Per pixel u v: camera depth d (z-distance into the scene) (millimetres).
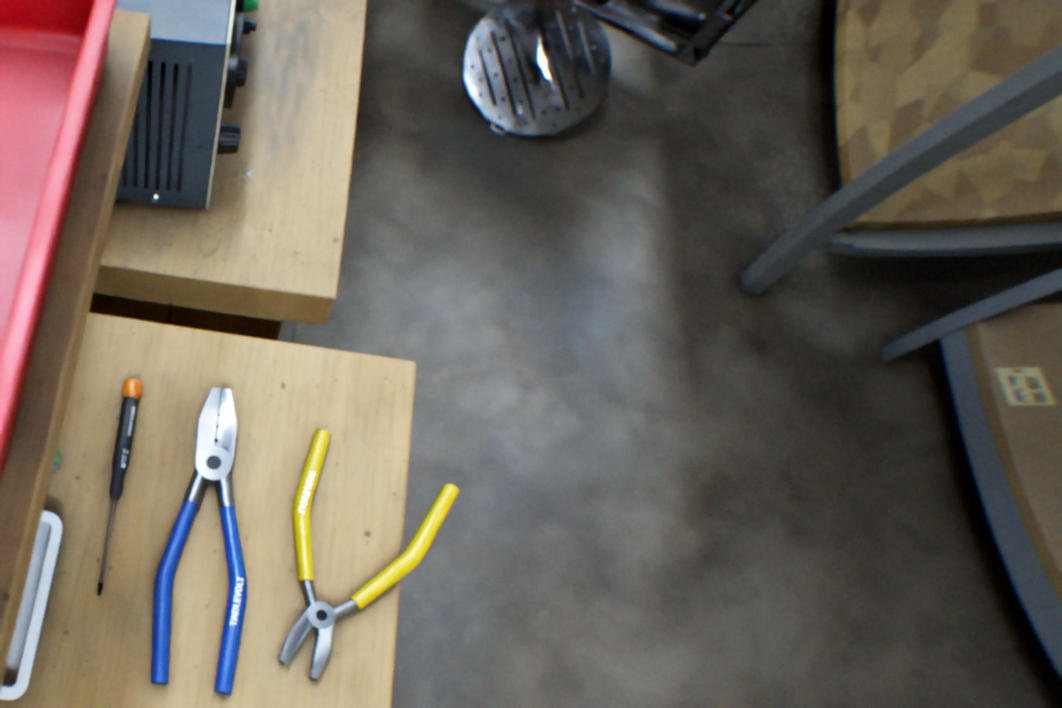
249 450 558
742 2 1478
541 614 1378
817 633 1350
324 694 501
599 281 1601
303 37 687
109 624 519
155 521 542
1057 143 1455
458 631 1371
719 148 1719
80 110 269
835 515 1422
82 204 312
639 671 1340
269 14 697
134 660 511
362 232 1651
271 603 521
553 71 1671
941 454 1459
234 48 521
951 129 1247
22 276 248
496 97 1717
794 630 1353
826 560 1394
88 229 308
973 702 1311
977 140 1255
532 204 1667
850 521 1418
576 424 1496
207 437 551
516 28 1685
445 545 1423
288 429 563
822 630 1351
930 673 1325
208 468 543
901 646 1340
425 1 1878
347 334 1571
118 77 333
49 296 298
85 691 505
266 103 662
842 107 1525
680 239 1635
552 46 1665
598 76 1642
